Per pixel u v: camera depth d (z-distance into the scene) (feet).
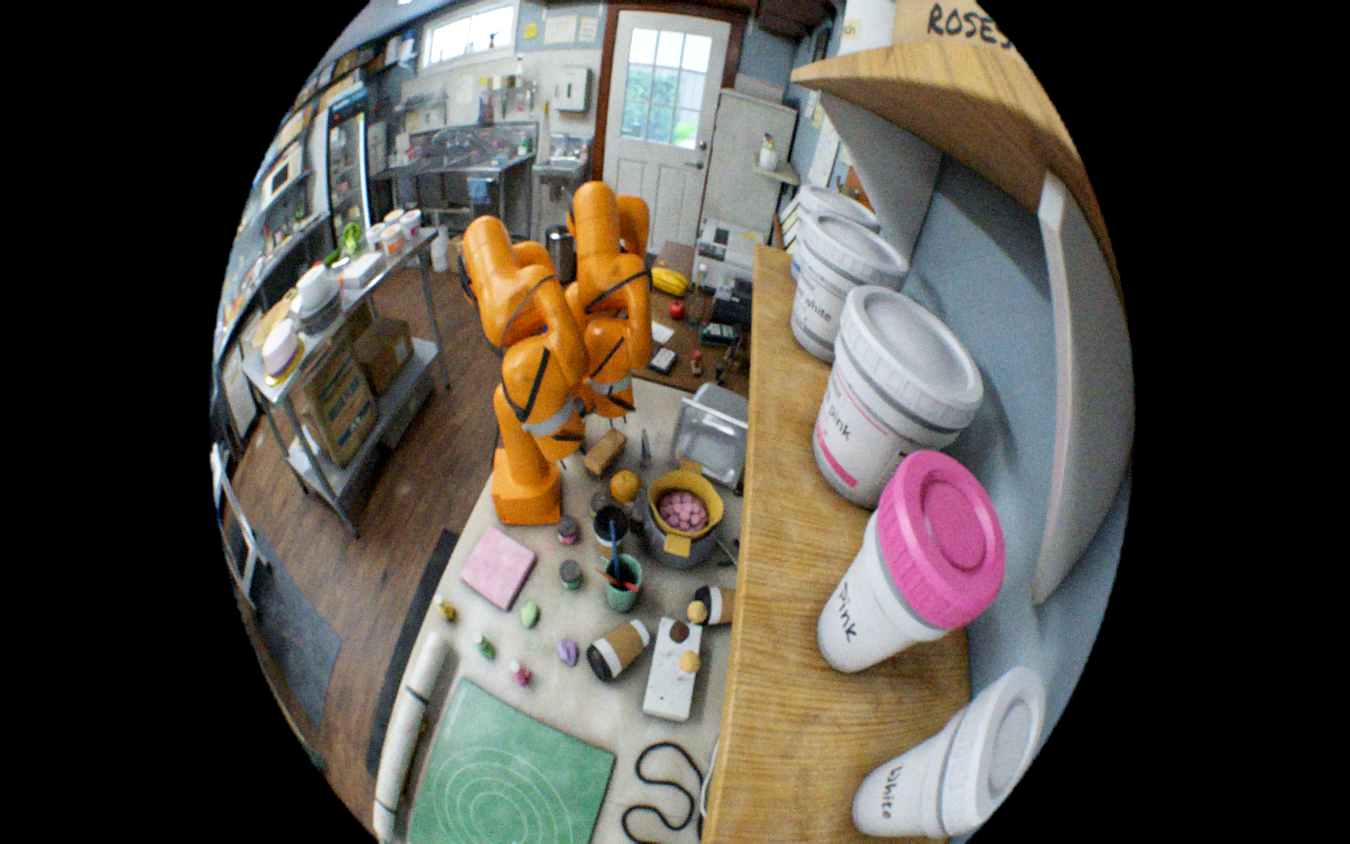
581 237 2.036
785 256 2.071
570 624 2.157
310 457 3.461
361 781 2.140
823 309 1.316
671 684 1.876
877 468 0.888
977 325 0.987
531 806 1.368
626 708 1.886
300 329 3.313
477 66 7.630
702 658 2.144
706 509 2.634
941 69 0.222
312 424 4.136
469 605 2.080
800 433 1.156
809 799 0.513
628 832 1.394
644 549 2.574
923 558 0.425
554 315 1.638
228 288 2.855
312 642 3.205
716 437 3.334
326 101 4.546
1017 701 0.272
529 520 2.528
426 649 1.664
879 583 0.510
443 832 1.033
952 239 1.157
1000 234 0.833
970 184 0.992
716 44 6.951
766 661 0.709
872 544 0.546
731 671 0.707
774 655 0.719
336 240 7.441
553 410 1.693
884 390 0.785
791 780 0.543
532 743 1.620
